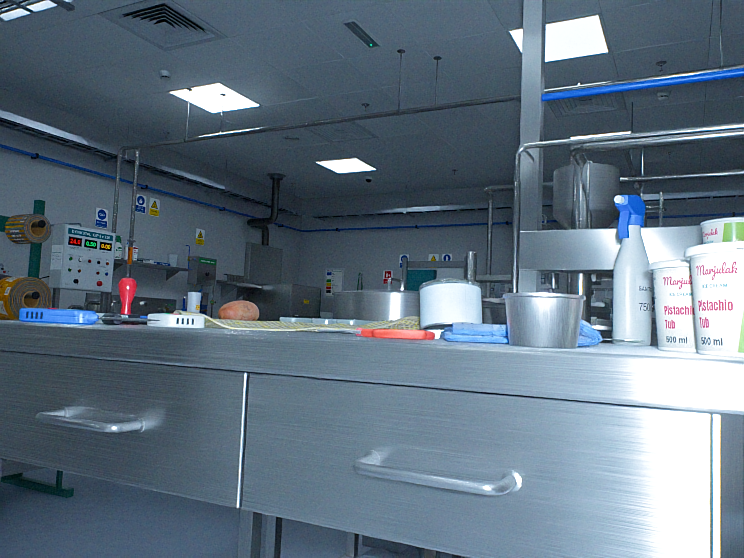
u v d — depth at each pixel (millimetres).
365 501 614
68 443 813
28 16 4149
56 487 3029
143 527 2643
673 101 5164
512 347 567
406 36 4211
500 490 518
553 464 537
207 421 712
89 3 3943
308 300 8474
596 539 517
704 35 4026
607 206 2142
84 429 802
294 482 653
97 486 3248
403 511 595
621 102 5215
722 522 1849
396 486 601
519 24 3982
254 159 7558
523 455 549
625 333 1098
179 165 7417
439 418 587
